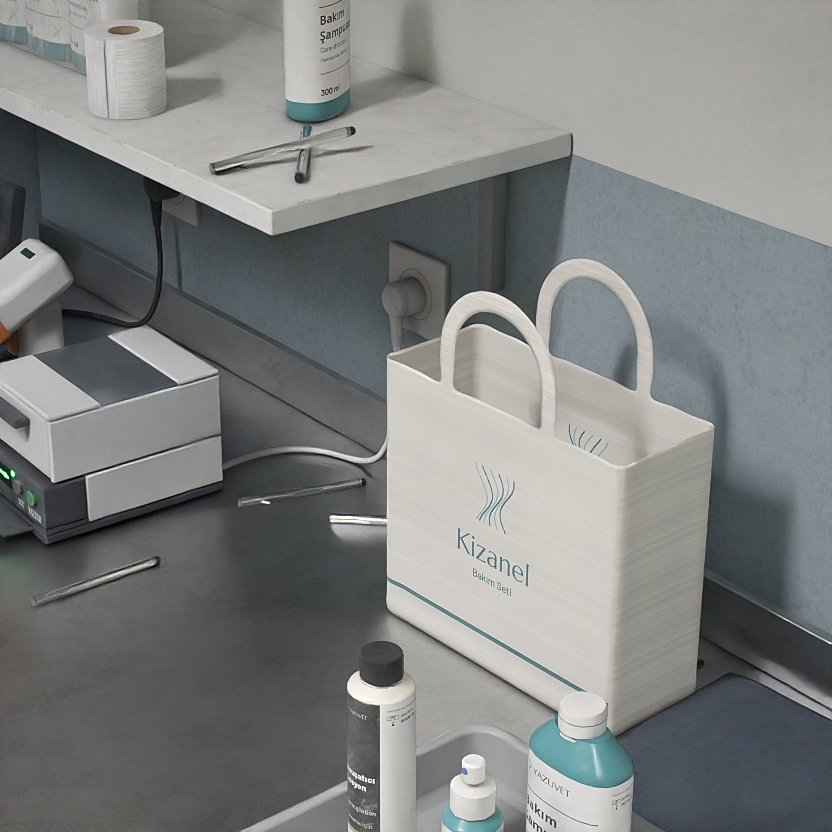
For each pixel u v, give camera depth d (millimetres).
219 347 2259
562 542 1595
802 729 1624
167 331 2339
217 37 2024
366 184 1634
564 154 1761
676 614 1631
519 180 1830
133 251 2405
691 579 1628
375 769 1383
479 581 1690
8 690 1687
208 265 2283
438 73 1880
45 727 1639
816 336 1604
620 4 1675
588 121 1742
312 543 1911
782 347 1635
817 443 1634
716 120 1626
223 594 1827
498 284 1879
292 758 1602
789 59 1551
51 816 1534
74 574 1858
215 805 1547
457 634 1734
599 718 1345
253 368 2216
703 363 1710
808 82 1542
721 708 1650
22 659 1729
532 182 1817
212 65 1936
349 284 2080
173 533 1927
